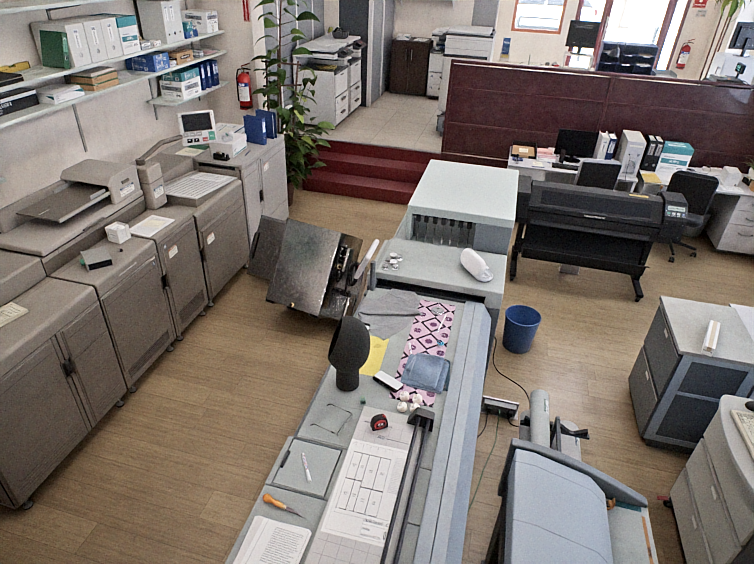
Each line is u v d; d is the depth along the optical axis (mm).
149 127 5315
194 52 5390
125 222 3843
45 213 3349
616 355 4283
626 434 3582
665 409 3302
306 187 6881
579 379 4029
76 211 3394
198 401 3711
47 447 3008
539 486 2089
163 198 4135
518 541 1886
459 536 1877
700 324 3268
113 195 3677
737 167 5936
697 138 5890
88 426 3329
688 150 5701
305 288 4193
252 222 5128
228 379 3906
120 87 4348
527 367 4126
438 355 2637
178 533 2884
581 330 4551
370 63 8112
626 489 2229
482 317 2900
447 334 2782
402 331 2796
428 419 2176
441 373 2490
